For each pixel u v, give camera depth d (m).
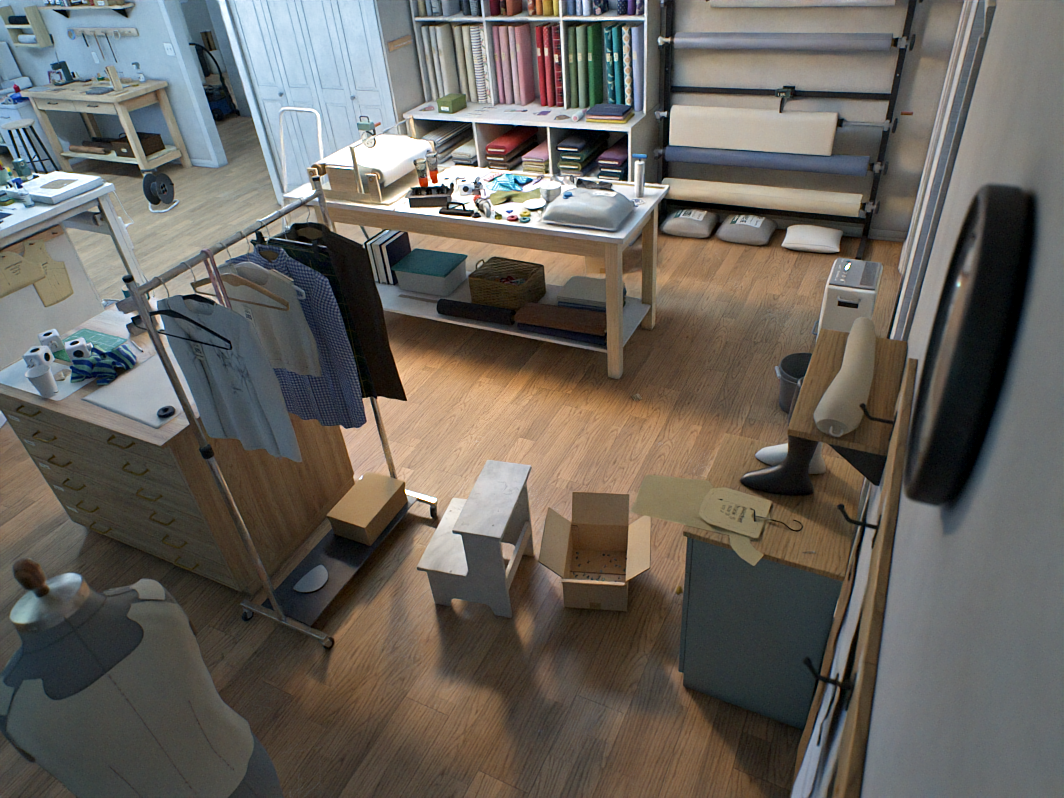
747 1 4.684
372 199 4.253
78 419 2.722
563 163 5.496
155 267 6.007
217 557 2.957
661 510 2.241
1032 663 0.336
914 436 0.794
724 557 2.166
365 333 2.770
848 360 1.889
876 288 3.733
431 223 4.205
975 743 0.402
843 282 3.778
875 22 4.659
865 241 5.286
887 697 0.802
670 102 5.509
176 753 1.422
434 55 5.861
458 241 5.950
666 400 4.011
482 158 5.815
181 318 2.151
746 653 2.373
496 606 2.910
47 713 1.176
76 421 2.813
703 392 4.044
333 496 3.493
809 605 2.122
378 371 2.870
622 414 3.942
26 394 2.884
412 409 4.130
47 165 8.345
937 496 0.638
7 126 7.676
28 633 1.161
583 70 5.377
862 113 4.983
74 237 6.698
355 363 2.713
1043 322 0.470
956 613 0.534
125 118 7.364
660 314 4.760
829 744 1.533
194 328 2.317
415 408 4.135
